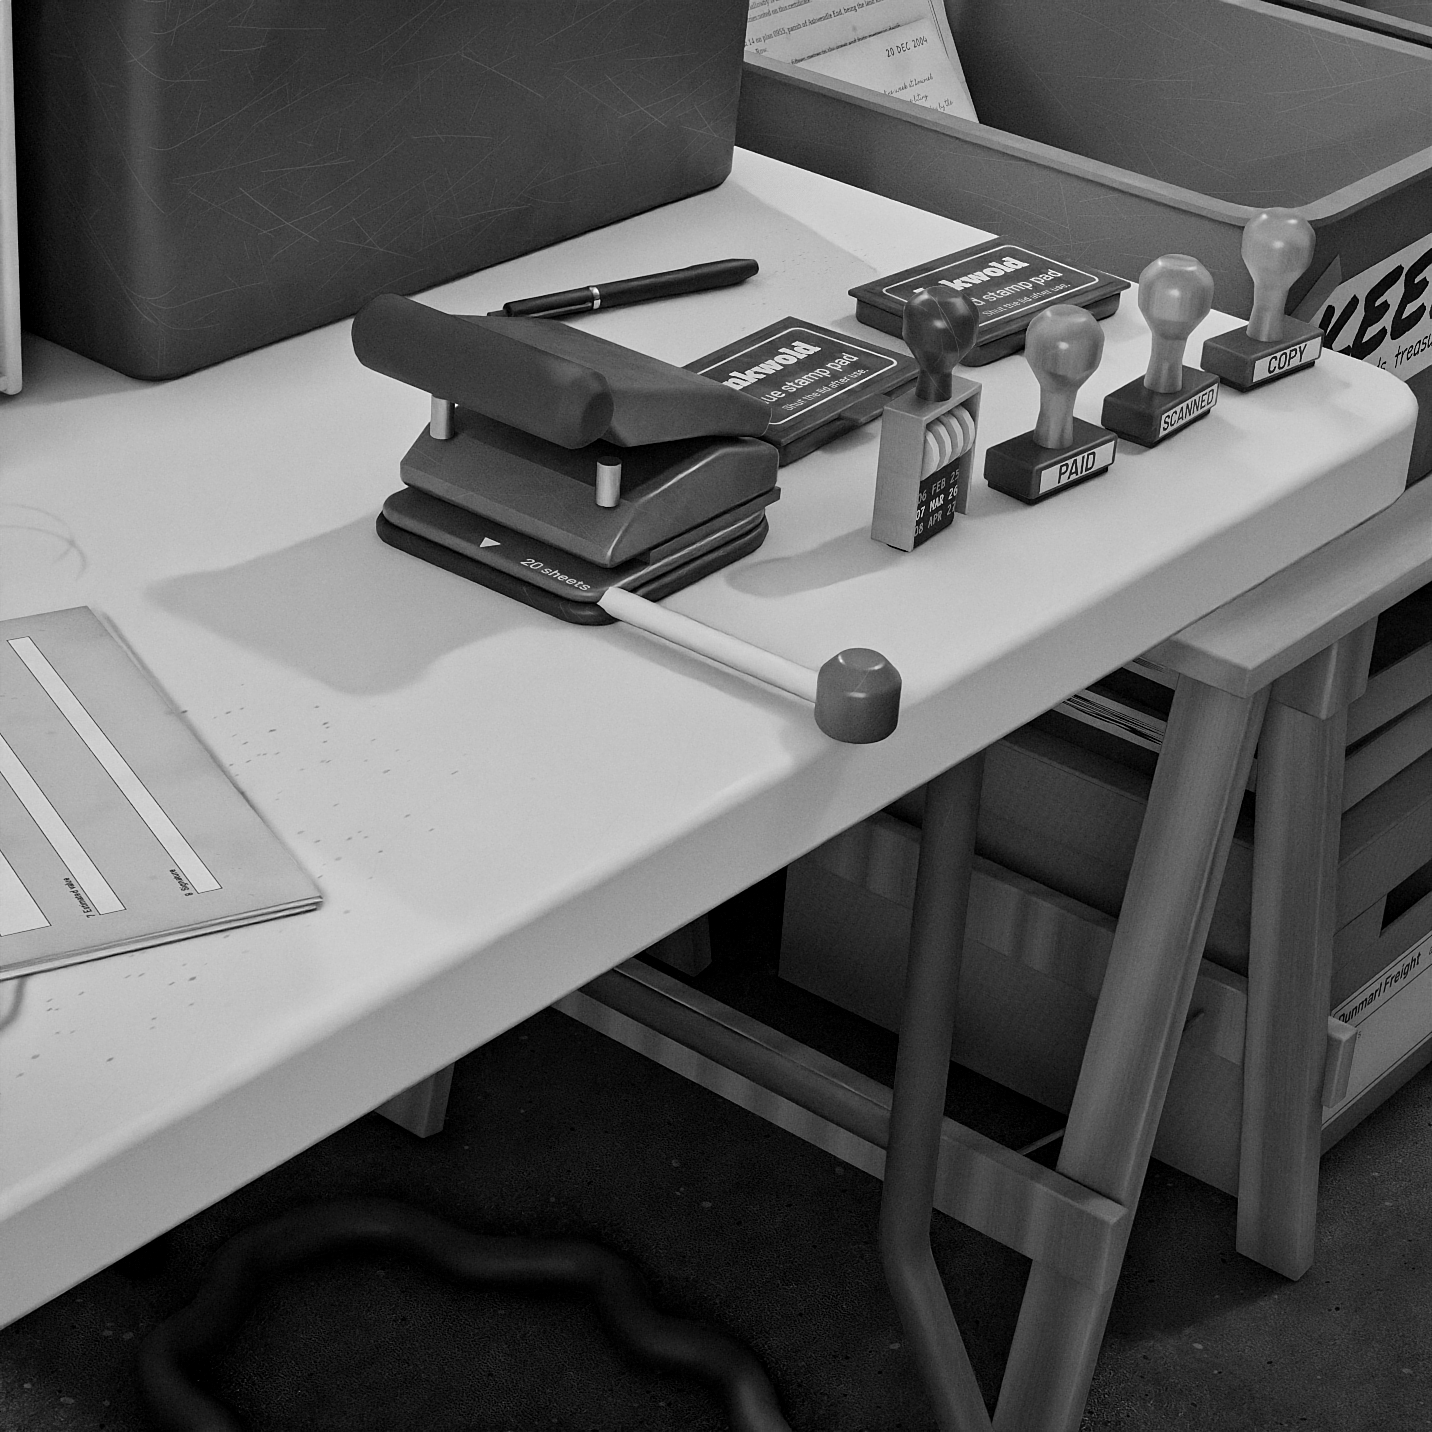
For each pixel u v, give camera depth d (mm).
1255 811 1989
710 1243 2179
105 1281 2108
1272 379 1517
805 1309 2129
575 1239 2124
